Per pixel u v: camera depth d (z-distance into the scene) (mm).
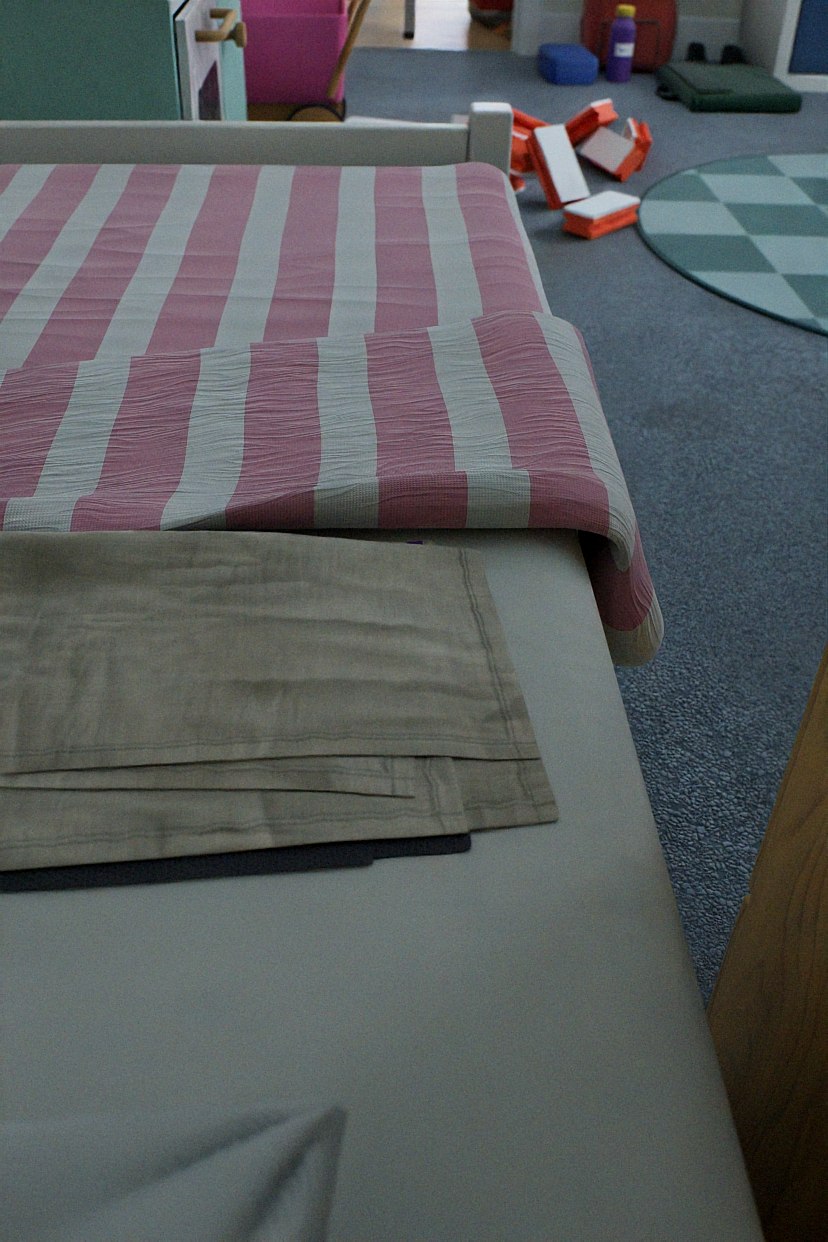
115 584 532
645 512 1301
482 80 3074
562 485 592
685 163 2466
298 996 377
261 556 546
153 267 894
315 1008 373
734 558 1230
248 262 906
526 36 3324
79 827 424
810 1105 466
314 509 572
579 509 590
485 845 431
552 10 3291
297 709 471
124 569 536
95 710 468
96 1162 242
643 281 1885
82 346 772
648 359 1636
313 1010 372
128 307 828
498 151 1165
